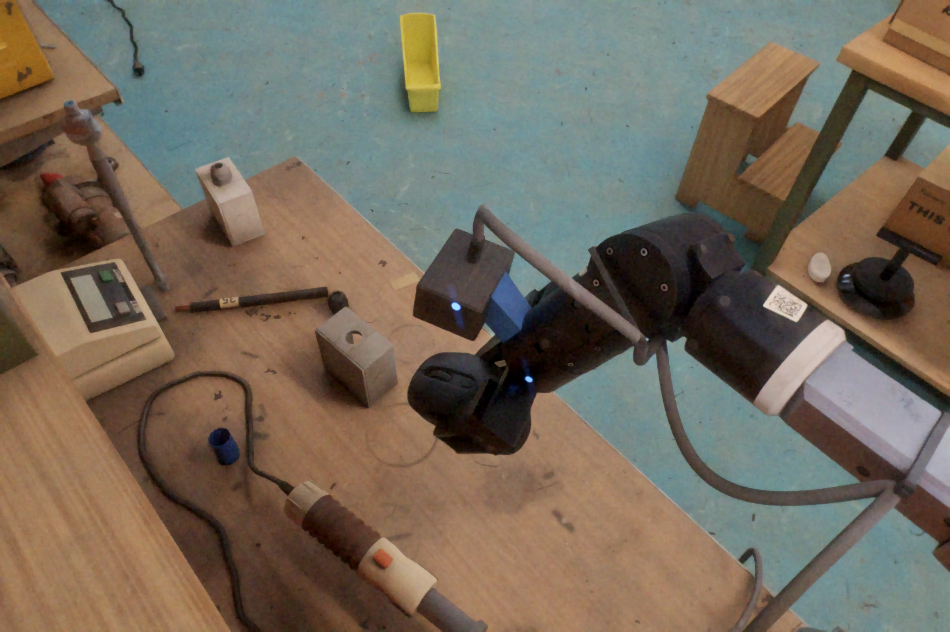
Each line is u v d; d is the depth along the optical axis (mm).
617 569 756
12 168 1537
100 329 808
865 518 318
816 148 1662
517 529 780
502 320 472
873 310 1843
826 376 349
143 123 2568
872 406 339
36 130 1011
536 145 2560
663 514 795
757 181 2154
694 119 2677
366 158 2489
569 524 785
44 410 495
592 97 2746
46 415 492
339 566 750
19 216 1450
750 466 1801
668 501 805
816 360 343
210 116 2605
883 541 1693
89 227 1303
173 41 2892
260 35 2940
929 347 1812
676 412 417
